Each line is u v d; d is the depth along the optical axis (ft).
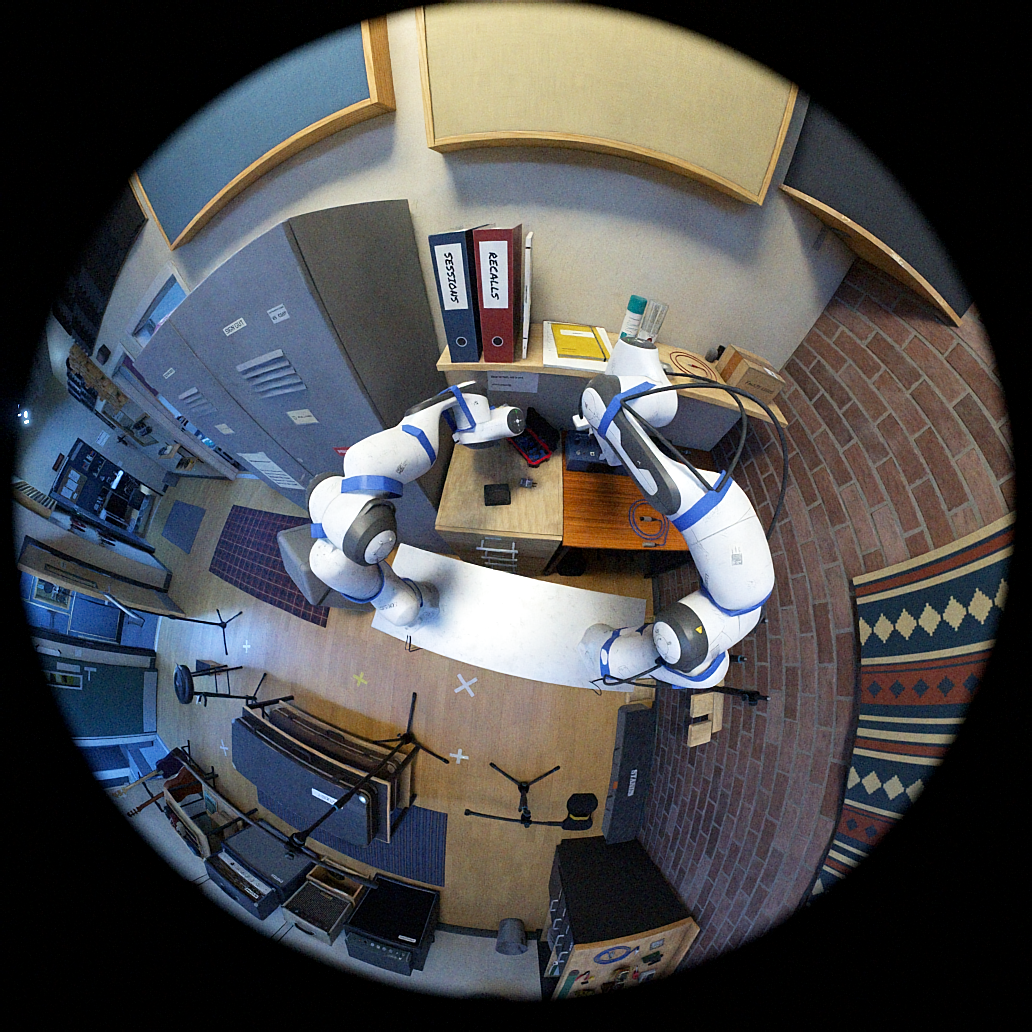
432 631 2.797
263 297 0.694
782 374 1.949
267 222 0.852
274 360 1.088
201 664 3.145
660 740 3.325
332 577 1.186
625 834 2.156
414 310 1.844
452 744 3.759
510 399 3.390
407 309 1.723
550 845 2.374
